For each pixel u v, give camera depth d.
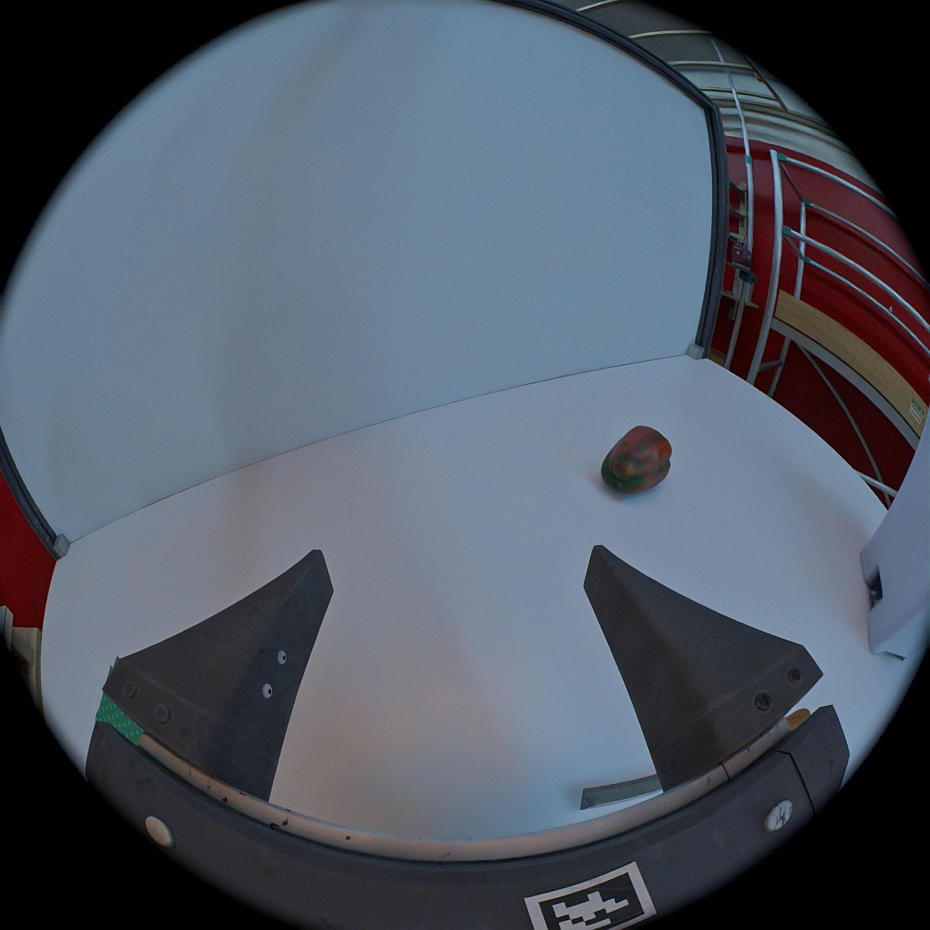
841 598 0.170
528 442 0.445
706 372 0.662
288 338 0.360
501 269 0.427
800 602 0.198
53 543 0.200
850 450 0.936
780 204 0.516
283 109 0.149
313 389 0.419
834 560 0.216
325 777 0.140
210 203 0.195
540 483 0.383
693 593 0.250
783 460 0.389
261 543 0.319
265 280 0.300
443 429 0.476
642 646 0.058
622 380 0.597
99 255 0.119
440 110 0.230
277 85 0.111
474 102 0.231
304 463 0.429
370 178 0.274
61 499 0.219
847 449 0.963
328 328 0.379
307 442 0.461
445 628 0.252
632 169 0.363
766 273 1.201
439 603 0.270
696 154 0.346
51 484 0.191
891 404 0.353
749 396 0.574
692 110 0.242
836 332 0.586
